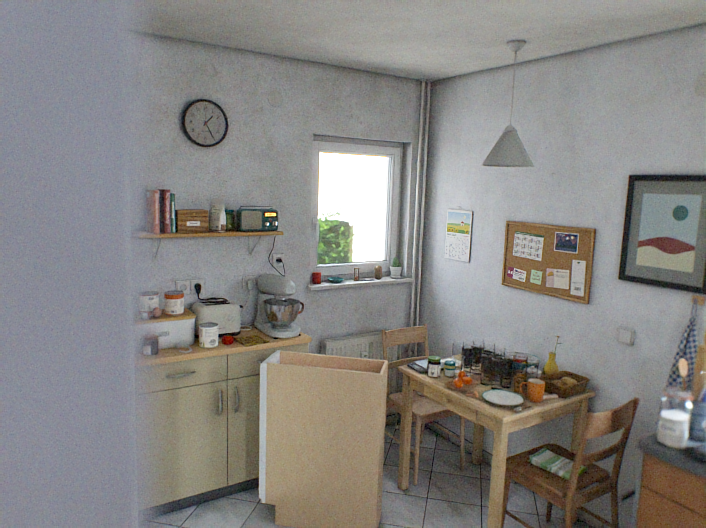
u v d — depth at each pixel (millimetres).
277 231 3176
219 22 2577
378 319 3901
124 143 322
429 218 3941
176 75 2931
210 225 3053
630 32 2515
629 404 2445
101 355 331
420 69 3457
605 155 2763
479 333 3573
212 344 2879
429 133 3895
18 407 311
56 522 331
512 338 3338
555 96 2995
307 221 3482
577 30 2511
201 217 2941
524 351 3264
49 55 295
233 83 3103
